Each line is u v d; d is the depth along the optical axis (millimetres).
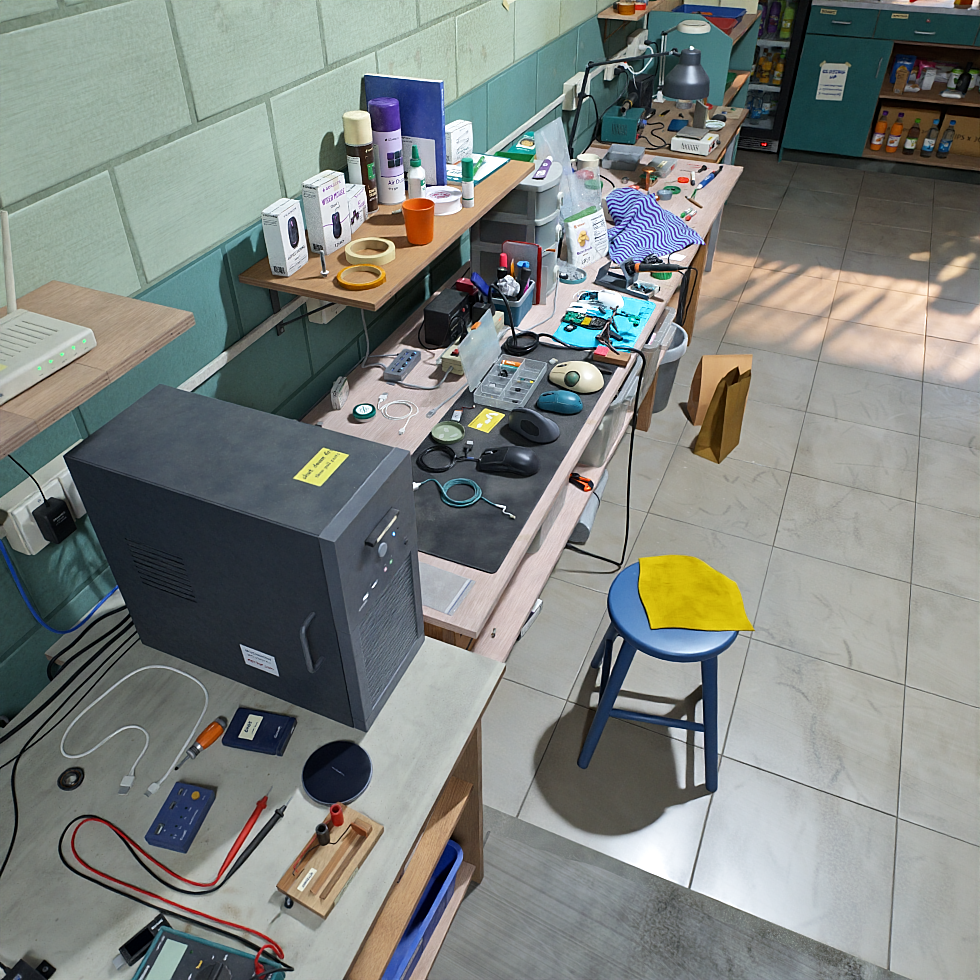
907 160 5007
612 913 1741
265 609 1112
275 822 1107
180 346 1455
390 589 1160
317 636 1099
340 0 1621
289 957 985
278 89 1522
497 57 2344
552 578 2491
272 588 1073
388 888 1046
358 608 1067
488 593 1433
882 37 4679
